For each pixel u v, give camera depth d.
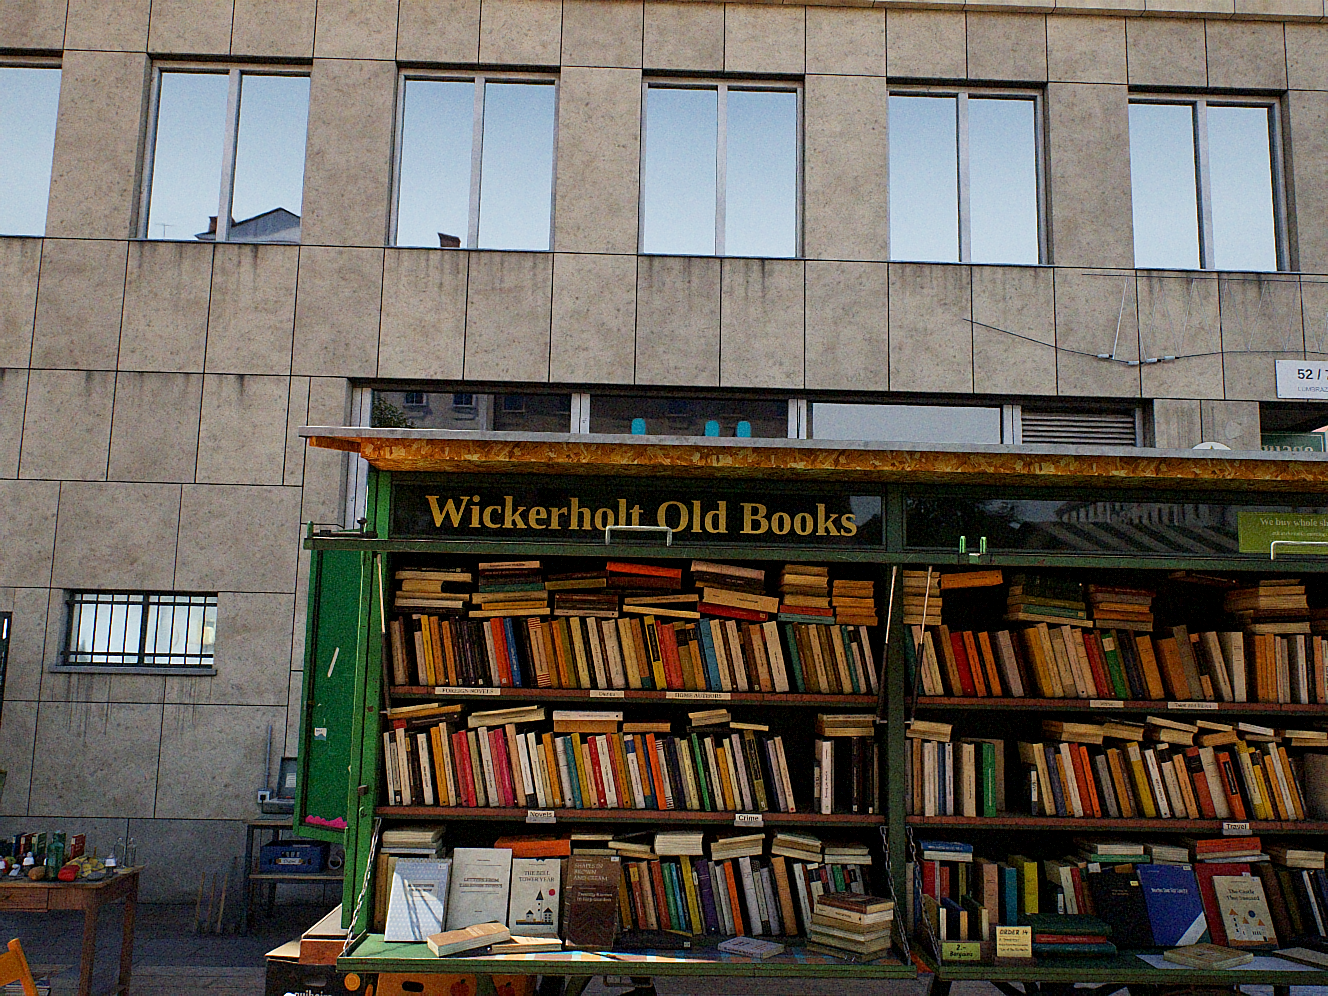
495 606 3.334
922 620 3.366
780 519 3.351
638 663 3.323
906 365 9.114
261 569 8.740
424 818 3.225
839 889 3.228
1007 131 9.612
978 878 3.311
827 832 3.538
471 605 3.612
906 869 3.260
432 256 9.142
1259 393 9.157
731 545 3.328
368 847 3.173
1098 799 3.360
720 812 3.247
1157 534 3.374
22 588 8.672
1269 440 10.134
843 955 2.957
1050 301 9.226
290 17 9.411
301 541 8.780
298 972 4.048
